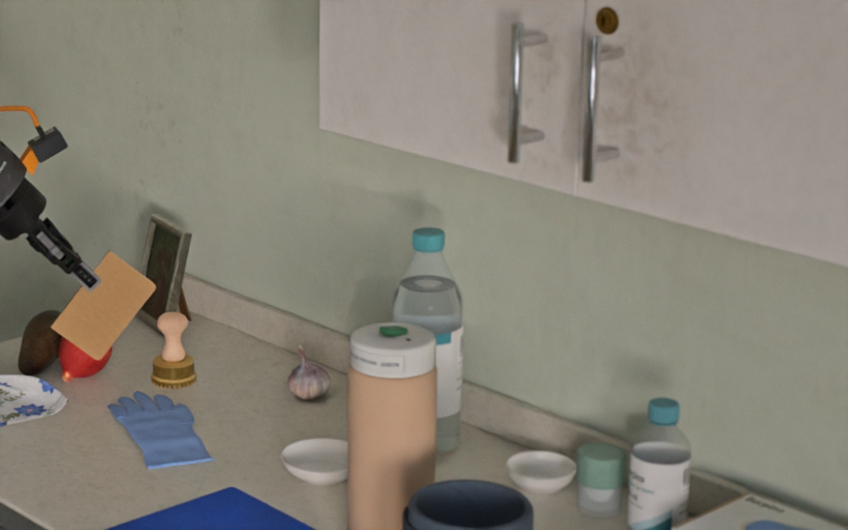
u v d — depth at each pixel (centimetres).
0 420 243.2
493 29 189.0
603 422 220.5
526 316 227.0
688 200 173.8
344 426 237.7
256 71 258.7
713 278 203.4
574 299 220.2
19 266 320.6
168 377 251.5
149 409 243.6
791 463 200.1
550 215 220.5
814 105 161.0
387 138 204.8
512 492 185.6
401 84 201.3
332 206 251.7
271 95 257.2
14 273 322.5
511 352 230.3
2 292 327.1
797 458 199.4
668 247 207.5
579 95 181.8
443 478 222.1
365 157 244.4
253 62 258.8
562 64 182.6
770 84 164.1
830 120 160.0
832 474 196.2
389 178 241.5
